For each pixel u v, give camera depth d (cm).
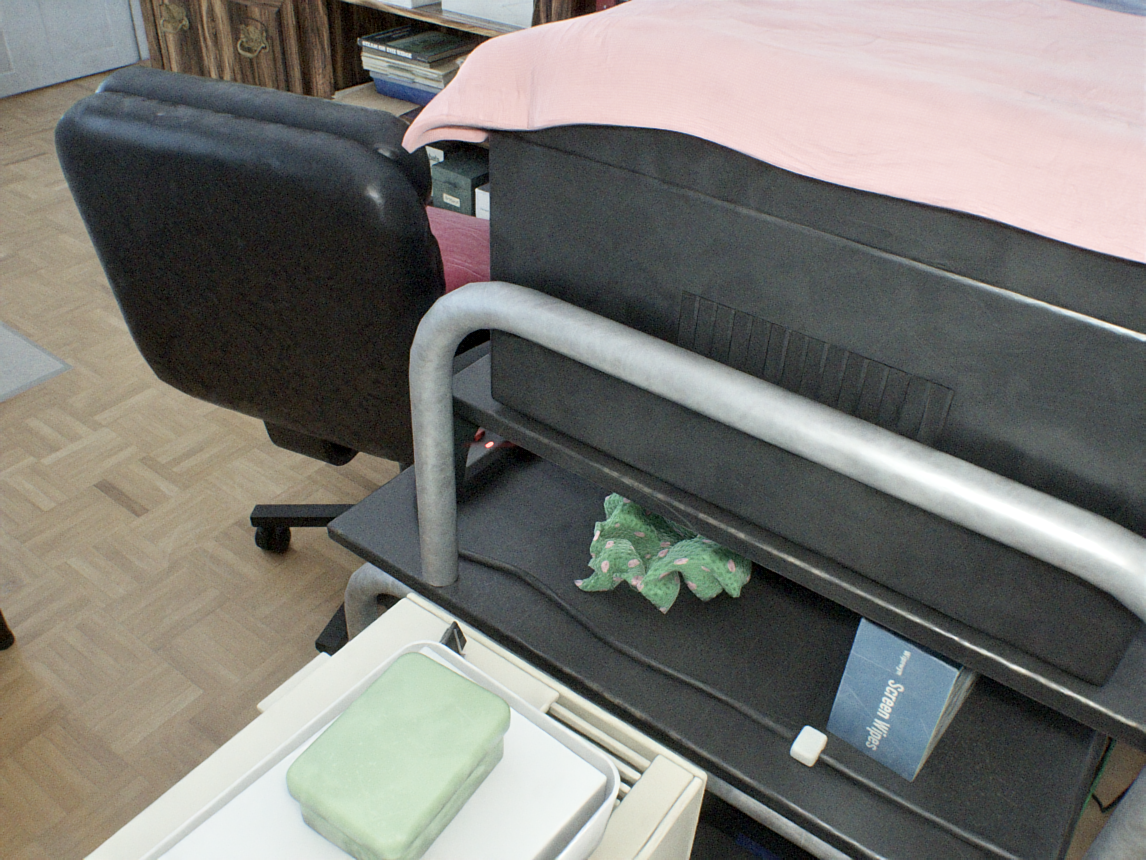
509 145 52.0
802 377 47.7
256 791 47.4
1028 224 35.7
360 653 61.2
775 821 60.2
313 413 119.3
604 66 44.3
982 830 57.2
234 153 95.7
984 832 57.1
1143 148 34.7
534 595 71.3
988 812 58.2
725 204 45.9
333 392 114.7
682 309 50.2
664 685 65.1
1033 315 39.5
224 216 101.9
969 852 56.1
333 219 95.6
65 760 142.0
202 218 103.5
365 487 194.6
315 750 44.9
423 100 265.8
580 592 71.7
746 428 47.2
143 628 163.0
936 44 45.9
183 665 157.2
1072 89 41.1
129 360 227.9
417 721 46.4
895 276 42.4
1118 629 43.7
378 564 74.4
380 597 83.2
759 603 71.5
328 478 196.4
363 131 94.9
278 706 57.7
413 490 80.2
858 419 45.2
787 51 42.0
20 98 371.5
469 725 46.4
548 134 50.2
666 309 50.8
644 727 63.3
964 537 46.4
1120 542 39.2
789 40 45.1
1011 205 36.0
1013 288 39.6
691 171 46.1
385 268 97.3
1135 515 40.8
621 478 58.2
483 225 144.5
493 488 80.8
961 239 39.9
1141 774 44.0
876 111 38.6
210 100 100.3
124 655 158.2
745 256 46.5
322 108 97.1
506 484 81.2
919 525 47.6
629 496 58.4
